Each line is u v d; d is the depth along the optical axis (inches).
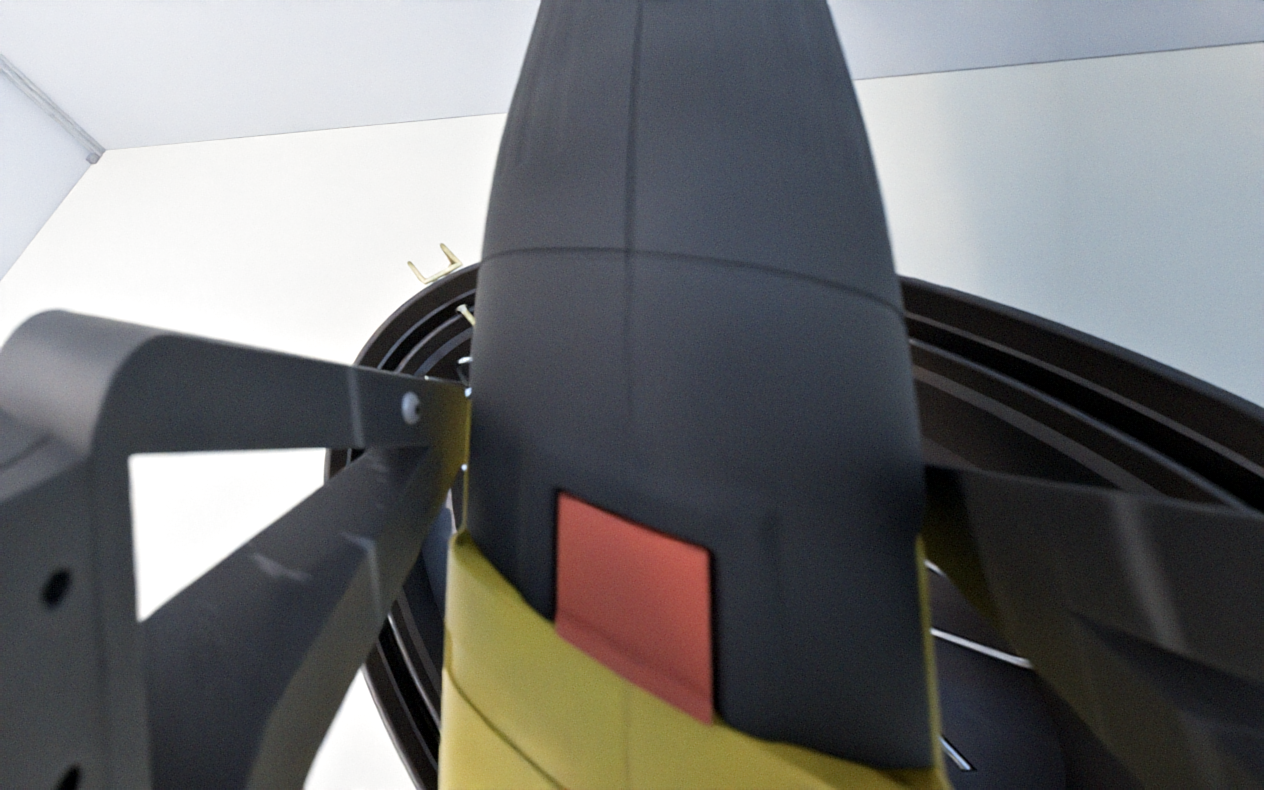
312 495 2.43
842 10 8.03
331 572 1.98
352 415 2.09
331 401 1.99
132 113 26.97
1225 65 6.26
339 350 11.85
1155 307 5.48
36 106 32.26
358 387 2.16
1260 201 5.49
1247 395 4.86
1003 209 6.65
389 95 15.22
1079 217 6.21
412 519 2.35
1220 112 6.05
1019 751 4.46
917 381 5.33
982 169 7.02
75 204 31.46
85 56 24.15
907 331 5.43
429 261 11.87
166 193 23.85
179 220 21.23
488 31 11.66
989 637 4.87
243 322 14.59
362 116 16.76
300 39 15.23
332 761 7.29
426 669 6.20
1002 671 4.73
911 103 8.01
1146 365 3.90
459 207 12.35
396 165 14.81
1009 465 5.13
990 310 4.58
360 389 2.17
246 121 21.17
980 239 6.60
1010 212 6.59
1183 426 3.94
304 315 13.26
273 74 17.42
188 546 11.01
